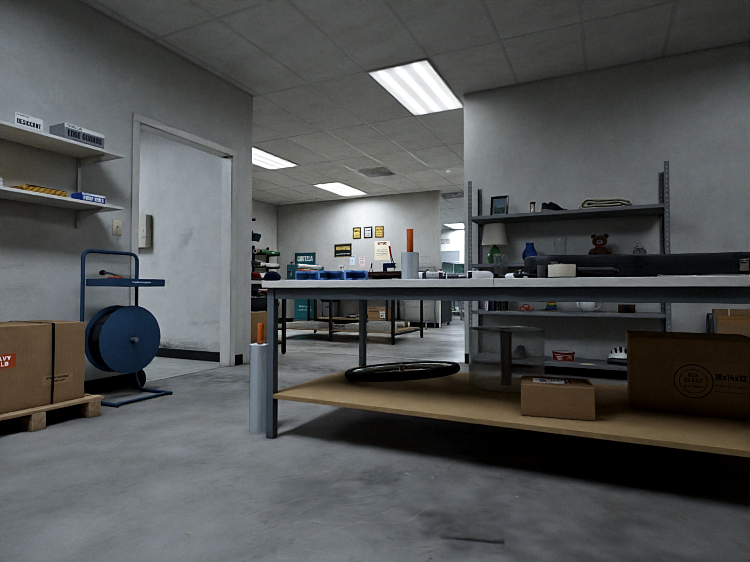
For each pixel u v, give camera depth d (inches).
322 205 418.03
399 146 259.61
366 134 240.07
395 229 386.74
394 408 80.74
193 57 160.86
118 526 57.56
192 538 54.79
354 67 168.12
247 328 188.21
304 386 99.21
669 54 158.62
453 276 84.64
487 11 134.19
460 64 165.80
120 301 139.17
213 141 172.92
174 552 51.86
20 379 96.61
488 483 70.57
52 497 65.61
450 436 93.36
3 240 112.31
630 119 164.38
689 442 62.75
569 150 172.75
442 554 51.53
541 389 75.29
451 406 82.17
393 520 59.15
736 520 59.26
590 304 158.64
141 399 123.03
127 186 141.60
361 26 142.05
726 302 61.04
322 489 68.36
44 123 120.80
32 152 118.20
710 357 75.80
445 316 387.38
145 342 129.99
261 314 207.20
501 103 183.93
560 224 173.46
